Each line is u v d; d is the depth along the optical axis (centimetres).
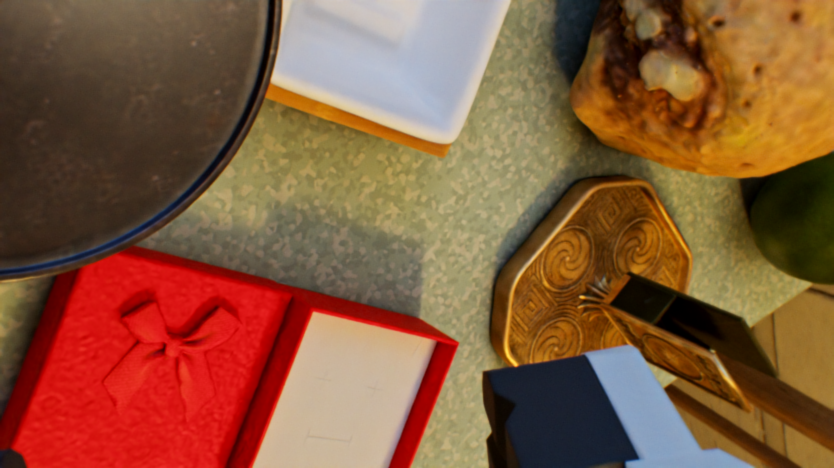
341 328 37.7
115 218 20.4
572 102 41.4
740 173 38.6
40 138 19.2
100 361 32.7
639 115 38.7
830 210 47.5
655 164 48.1
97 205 20.1
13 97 18.7
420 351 40.3
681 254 49.8
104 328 32.5
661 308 41.9
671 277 50.0
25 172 19.2
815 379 136.2
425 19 35.2
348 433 39.4
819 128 36.3
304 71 30.8
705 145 37.3
